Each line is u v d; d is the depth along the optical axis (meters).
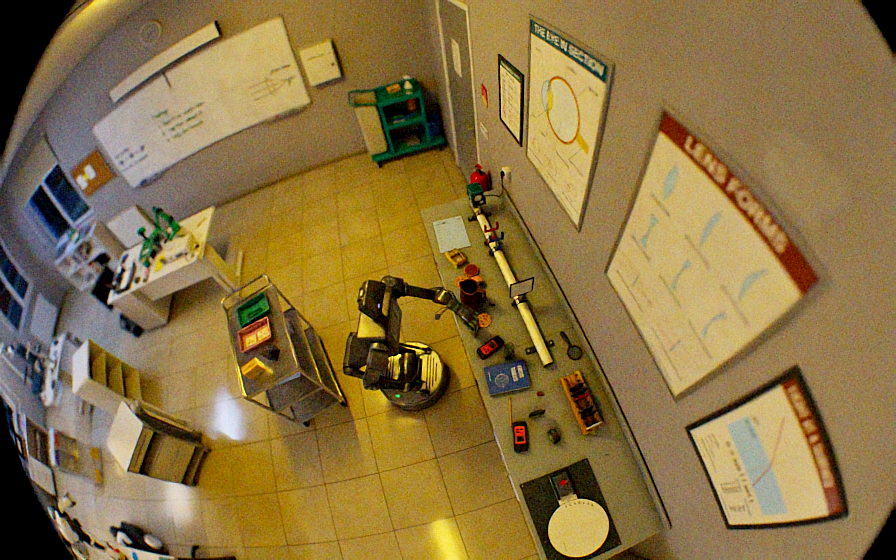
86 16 0.493
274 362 1.995
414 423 2.562
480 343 1.985
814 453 0.501
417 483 2.304
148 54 2.258
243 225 3.988
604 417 1.687
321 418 2.612
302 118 3.830
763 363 0.693
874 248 0.329
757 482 0.714
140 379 2.834
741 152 0.613
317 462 2.407
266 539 2.027
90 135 2.451
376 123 3.811
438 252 2.368
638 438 1.525
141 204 3.642
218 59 2.780
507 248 2.343
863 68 0.215
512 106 1.877
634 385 1.466
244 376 1.948
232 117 3.409
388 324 1.757
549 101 1.438
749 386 0.755
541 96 1.492
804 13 0.283
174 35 2.284
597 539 1.331
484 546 2.017
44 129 1.756
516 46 1.534
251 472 2.345
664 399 1.231
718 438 0.907
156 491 2.144
